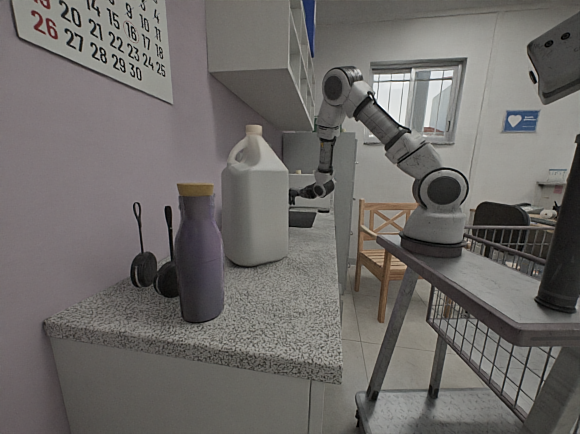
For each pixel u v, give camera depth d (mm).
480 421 869
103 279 435
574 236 353
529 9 1995
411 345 1454
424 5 2118
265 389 304
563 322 345
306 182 1440
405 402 935
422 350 1415
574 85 360
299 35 918
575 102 2078
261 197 519
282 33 689
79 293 394
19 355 320
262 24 693
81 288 396
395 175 2447
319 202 1451
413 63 2291
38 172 330
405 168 628
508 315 360
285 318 358
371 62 2291
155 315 358
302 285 465
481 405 930
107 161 430
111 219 444
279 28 688
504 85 2139
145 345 317
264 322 348
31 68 316
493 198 2339
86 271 403
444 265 555
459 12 2071
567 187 361
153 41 515
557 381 385
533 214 2093
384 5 2168
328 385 1166
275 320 353
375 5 2180
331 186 933
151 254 449
